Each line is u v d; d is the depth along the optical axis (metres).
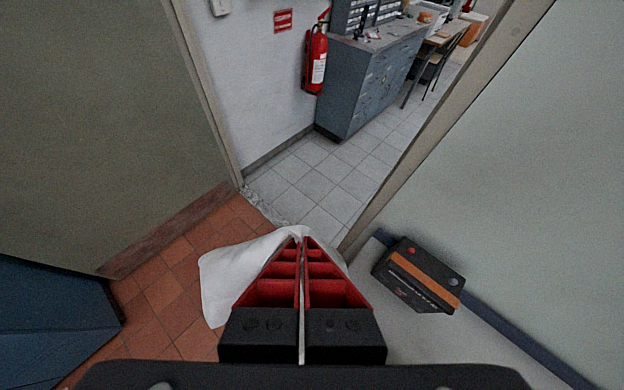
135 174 0.906
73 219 0.810
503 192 0.302
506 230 0.334
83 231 0.871
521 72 0.214
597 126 0.197
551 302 0.353
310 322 0.056
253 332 0.052
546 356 0.417
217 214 1.518
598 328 0.317
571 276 0.302
